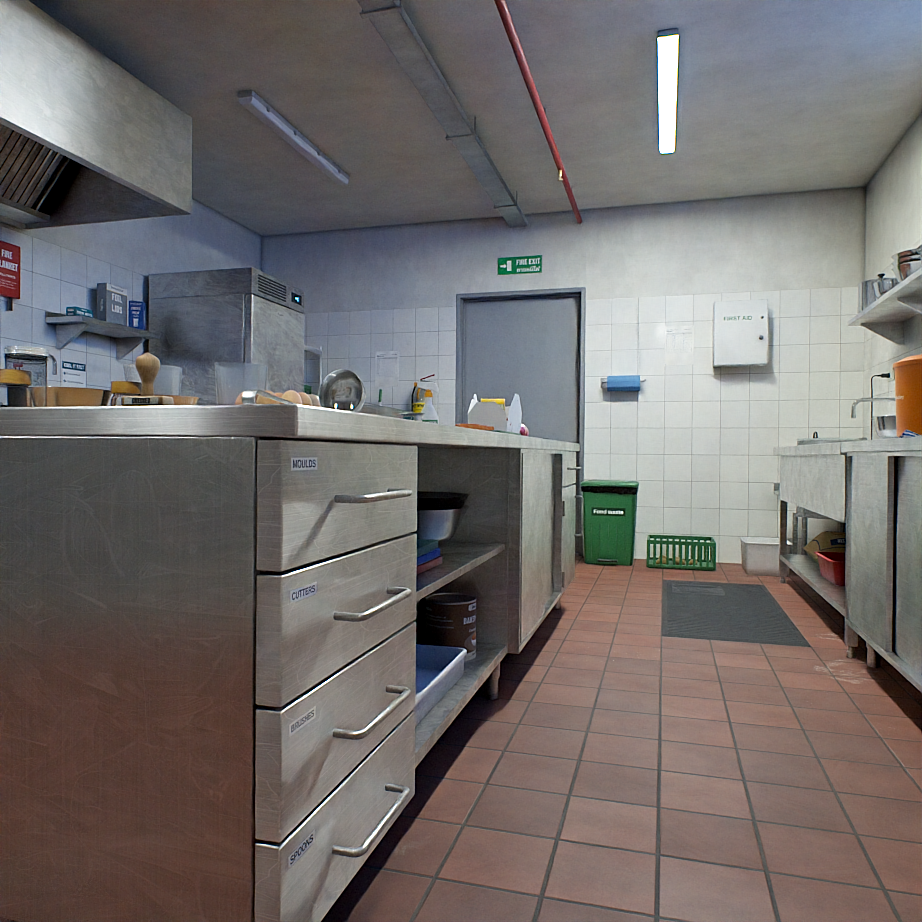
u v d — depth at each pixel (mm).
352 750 1077
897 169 4389
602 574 4783
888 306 3816
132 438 927
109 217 3864
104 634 940
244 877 886
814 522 5187
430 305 5964
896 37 3279
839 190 5132
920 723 2150
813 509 3478
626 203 5470
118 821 936
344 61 3519
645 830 1523
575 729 2080
